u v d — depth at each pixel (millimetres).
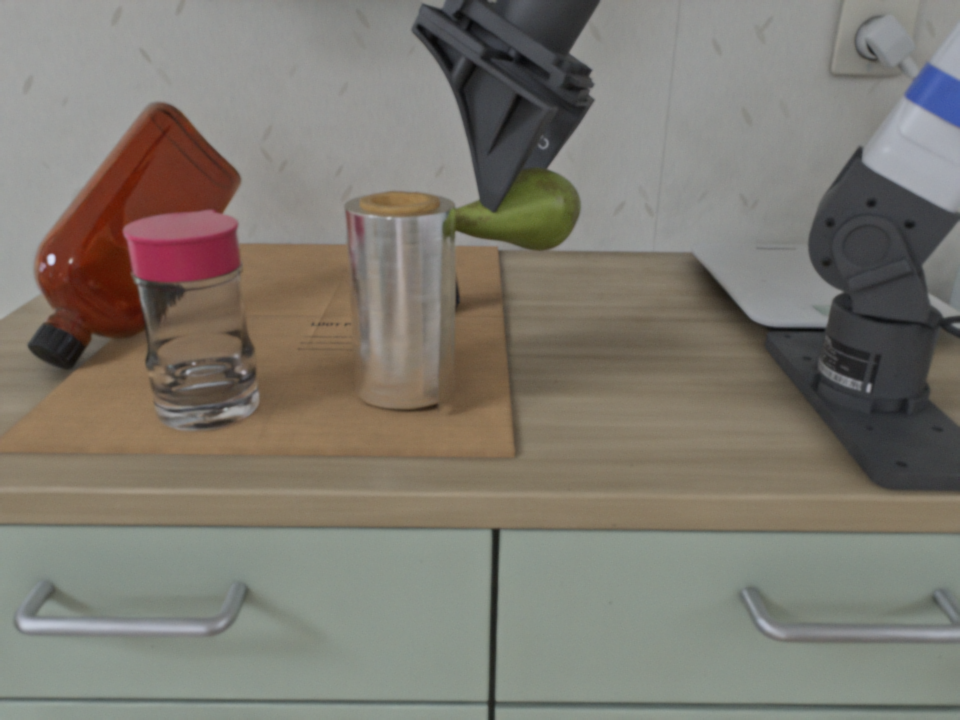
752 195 811
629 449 448
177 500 407
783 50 753
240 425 460
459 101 474
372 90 768
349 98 771
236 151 792
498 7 480
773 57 756
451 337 476
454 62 477
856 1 727
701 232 827
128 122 780
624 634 450
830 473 427
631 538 422
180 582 434
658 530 421
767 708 478
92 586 435
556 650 455
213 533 420
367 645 453
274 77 763
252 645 453
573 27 476
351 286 459
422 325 454
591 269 762
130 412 473
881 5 728
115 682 465
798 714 477
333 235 828
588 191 809
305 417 470
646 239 830
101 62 757
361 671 462
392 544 423
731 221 822
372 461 432
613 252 818
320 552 426
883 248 429
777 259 739
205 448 435
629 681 465
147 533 420
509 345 586
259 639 451
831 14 740
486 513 410
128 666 460
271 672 462
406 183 806
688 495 407
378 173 801
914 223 422
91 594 438
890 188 422
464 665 460
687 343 593
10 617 444
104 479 413
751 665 460
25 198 812
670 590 437
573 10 468
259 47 752
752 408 496
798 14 740
